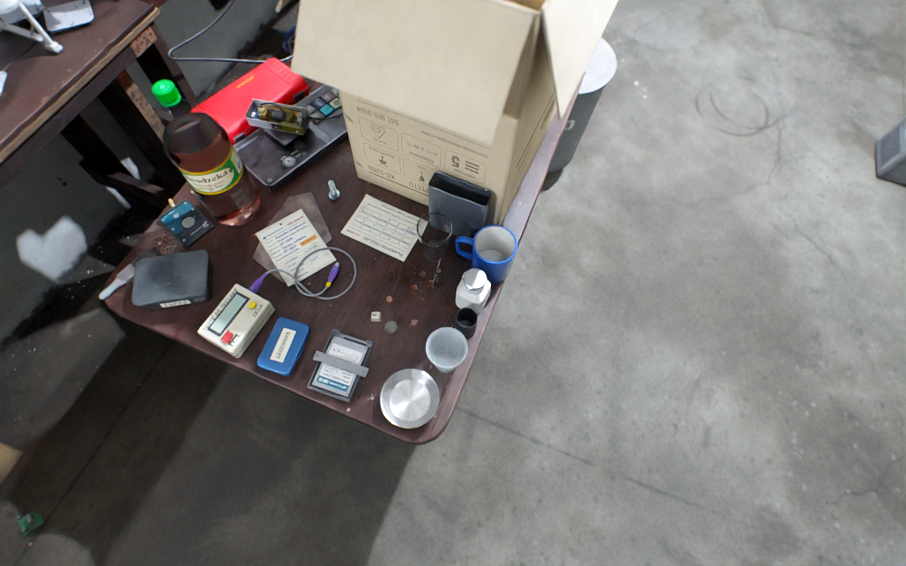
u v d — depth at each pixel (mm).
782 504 1301
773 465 1345
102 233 1609
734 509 1292
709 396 1429
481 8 595
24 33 847
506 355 1472
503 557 1229
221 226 1015
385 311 938
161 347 1456
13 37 870
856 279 1619
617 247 1653
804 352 1498
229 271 969
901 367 1484
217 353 892
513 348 1482
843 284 1609
